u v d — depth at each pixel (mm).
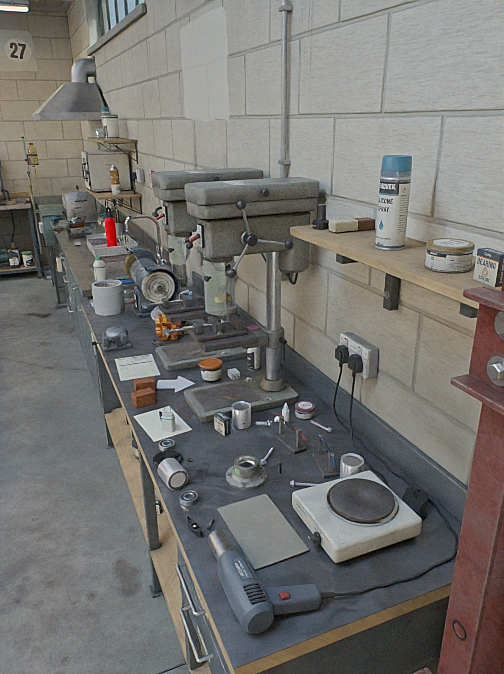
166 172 1943
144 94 3570
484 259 949
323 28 1543
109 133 4185
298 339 2002
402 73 1266
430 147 1219
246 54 2032
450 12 1108
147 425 1721
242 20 2019
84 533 2559
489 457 724
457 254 1006
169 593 1946
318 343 1862
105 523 2620
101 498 2793
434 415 1354
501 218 1070
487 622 899
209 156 2590
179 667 1929
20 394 3869
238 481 1432
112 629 2076
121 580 2295
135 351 2276
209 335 1689
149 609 2157
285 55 1722
